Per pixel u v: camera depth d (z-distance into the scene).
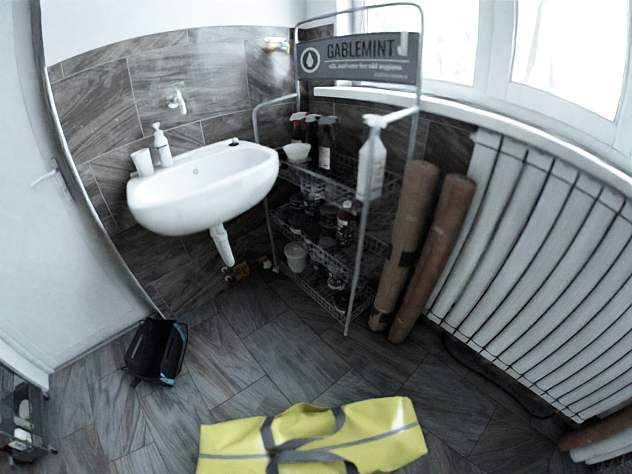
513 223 0.562
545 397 0.570
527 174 0.472
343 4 0.726
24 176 0.488
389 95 0.691
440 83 0.711
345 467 0.510
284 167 0.924
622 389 0.248
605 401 0.306
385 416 0.612
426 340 1.130
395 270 0.886
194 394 0.919
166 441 0.707
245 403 0.909
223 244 0.935
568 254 0.436
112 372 0.931
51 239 0.681
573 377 0.455
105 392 0.826
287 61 0.950
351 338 1.181
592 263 0.370
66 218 0.711
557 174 0.396
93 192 0.679
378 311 1.095
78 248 0.804
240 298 1.407
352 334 1.200
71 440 0.536
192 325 1.240
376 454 0.511
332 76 0.791
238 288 1.471
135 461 0.586
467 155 0.691
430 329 1.181
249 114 0.992
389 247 0.882
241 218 1.269
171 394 0.901
